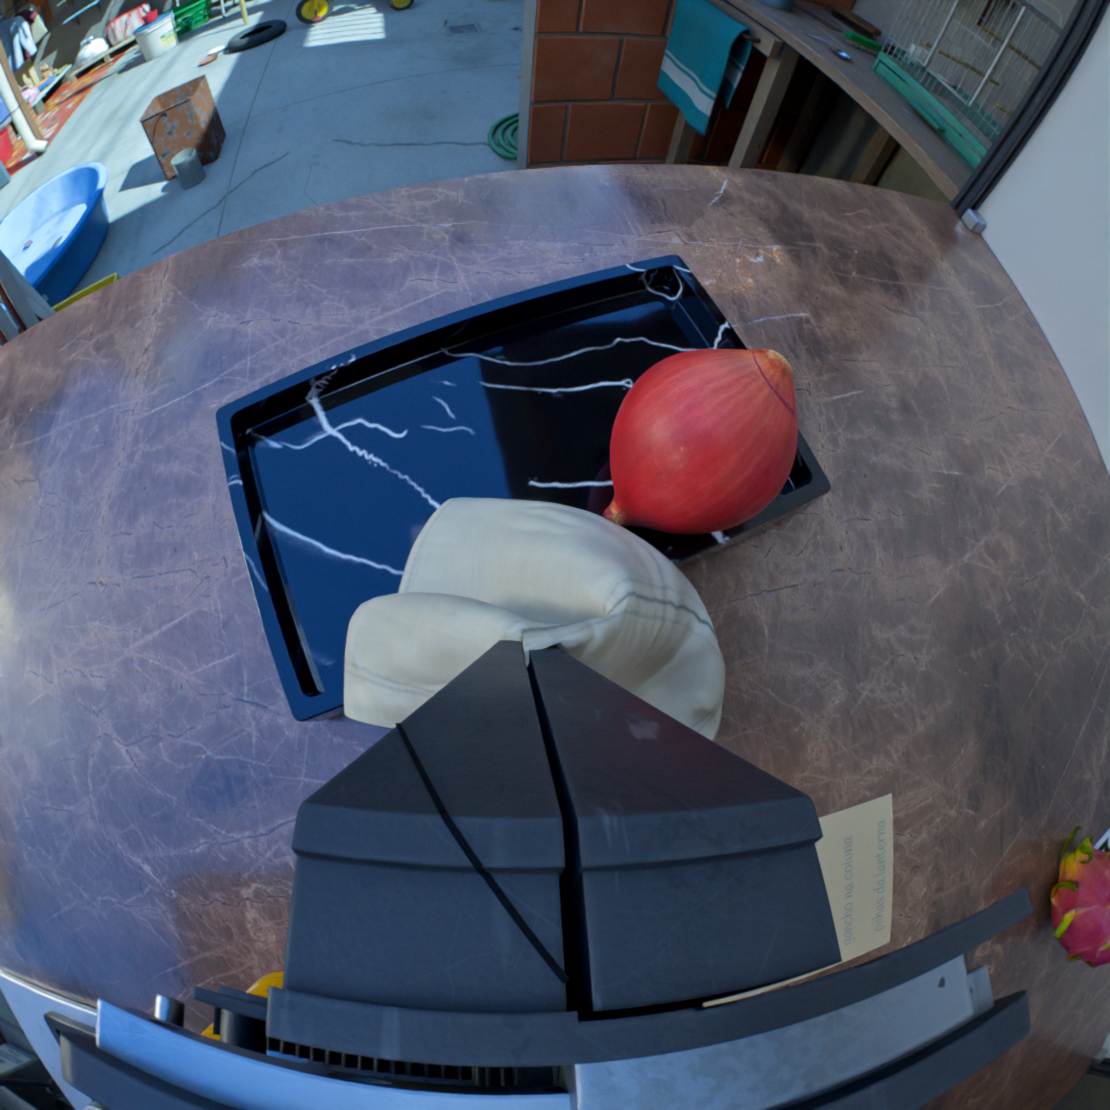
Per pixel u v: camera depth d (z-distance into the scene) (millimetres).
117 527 241
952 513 277
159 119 1160
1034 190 283
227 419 228
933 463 286
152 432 258
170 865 196
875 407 293
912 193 900
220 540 244
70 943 166
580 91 990
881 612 257
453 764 60
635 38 855
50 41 1531
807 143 1126
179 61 1878
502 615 143
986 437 298
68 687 214
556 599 176
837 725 239
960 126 469
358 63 1710
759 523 230
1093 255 250
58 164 1568
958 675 249
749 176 350
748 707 239
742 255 319
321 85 1642
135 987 167
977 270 356
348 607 224
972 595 263
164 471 252
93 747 207
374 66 1696
